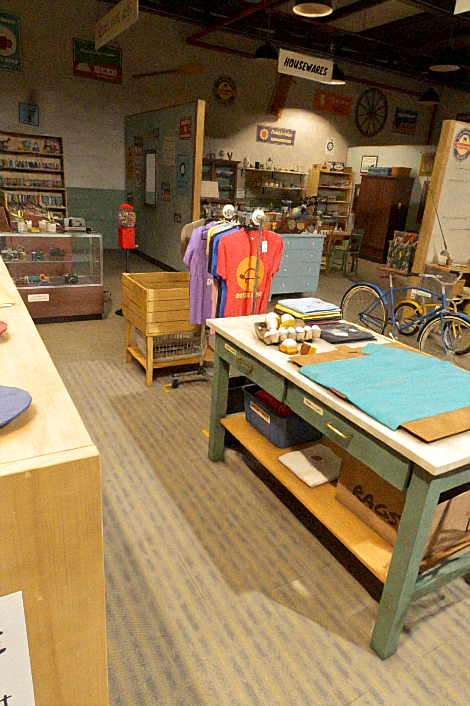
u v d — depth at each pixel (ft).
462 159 17.922
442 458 4.565
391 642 5.540
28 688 1.628
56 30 26.846
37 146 27.931
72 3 26.777
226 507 8.005
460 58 36.703
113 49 28.550
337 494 6.837
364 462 5.387
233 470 9.034
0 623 1.479
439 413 5.304
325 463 7.613
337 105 37.587
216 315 10.123
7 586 1.447
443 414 5.304
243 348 7.348
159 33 29.506
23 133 26.766
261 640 5.739
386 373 6.320
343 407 5.471
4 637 1.505
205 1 26.962
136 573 6.554
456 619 6.231
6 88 26.635
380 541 6.130
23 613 1.509
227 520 7.704
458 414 5.332
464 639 5.959
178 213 24.566
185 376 13.067
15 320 2.593
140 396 11.704
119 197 31.760
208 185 23.467
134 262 28.687
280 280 21.682
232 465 9.188
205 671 5.329
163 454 9.370
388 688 5.301
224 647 5.618
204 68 31.578
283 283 21.828
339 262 34.770
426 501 4.776
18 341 2.295
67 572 1.541
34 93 27.369
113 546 6.991
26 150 27.664
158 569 6.648
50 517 1.438
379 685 5.326
